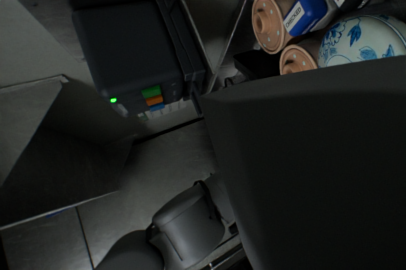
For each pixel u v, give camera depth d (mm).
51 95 473
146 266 237
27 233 1113
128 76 325
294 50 392
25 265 1081
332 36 290
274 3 395
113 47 329
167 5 377
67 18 347
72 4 329
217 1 473
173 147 1433
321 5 333
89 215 1204
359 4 268
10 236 1092
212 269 1354
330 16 367
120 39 336
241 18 514
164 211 263
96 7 340
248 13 507
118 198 1265
